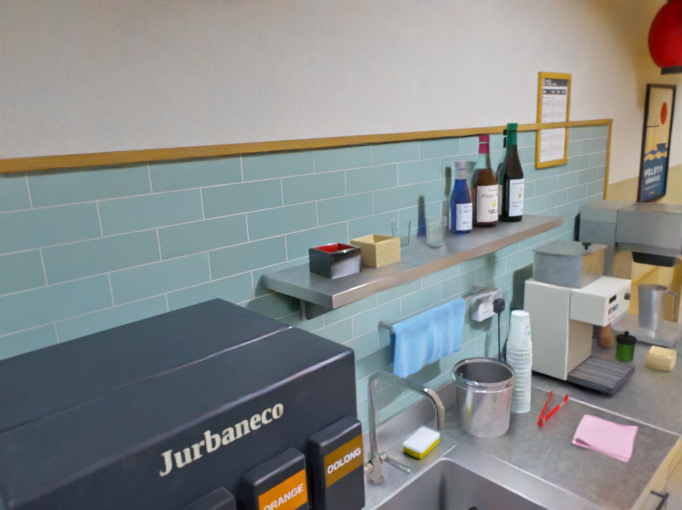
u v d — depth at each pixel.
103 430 0.597
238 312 0.967
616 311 1.809
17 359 0.806
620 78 2.445
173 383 0.702
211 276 1.088
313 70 1.197
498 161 1.803
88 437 0.585
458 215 1.465
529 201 1.998
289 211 1.206
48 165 0.840
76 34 0.853
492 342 1.952
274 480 0.668
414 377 1.638
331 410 0.767
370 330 1.461
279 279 1.131
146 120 0.950
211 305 1.014
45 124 0.840
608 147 2.440
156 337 0.866
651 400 1.757
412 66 1.429
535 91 1.912
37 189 0.845
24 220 0.838
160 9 0.940
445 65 1.528
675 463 1.668
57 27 0.832
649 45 2.400
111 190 0.925
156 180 0.979
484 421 1.581
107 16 0.881
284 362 0.749
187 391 0.678
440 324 1.566
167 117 0.976
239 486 0.668
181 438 0.600
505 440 1.579
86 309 0.924
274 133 1.147
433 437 1.557
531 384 1.903
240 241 1.125
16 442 0.582
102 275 0.935
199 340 0.844
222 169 1.071
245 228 1.129
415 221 1.533
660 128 2.928
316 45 1.193
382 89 1.361
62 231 0.879
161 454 0.585
